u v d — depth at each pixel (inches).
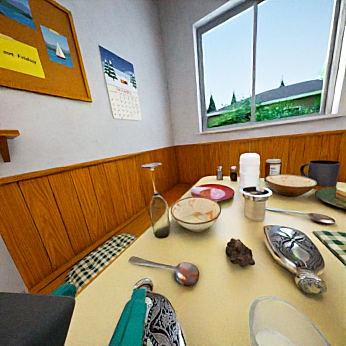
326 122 36.00
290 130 40.27
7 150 18.65
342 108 33.94
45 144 23.94
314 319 7.16
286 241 10.33
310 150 38.58
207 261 11.21
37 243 22.83
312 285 7.83
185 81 53.05
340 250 10.63
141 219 38.84
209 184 27.05
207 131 56.78
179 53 51.50
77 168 27.85
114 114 35.43
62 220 26.00
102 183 32.58
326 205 16.84
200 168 58.68
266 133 43.56
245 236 13.40
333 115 34.16
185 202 18.18
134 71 41.42
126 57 38.70
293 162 41.30
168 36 52.03
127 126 39.56
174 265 11.21
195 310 8.12
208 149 54.55
